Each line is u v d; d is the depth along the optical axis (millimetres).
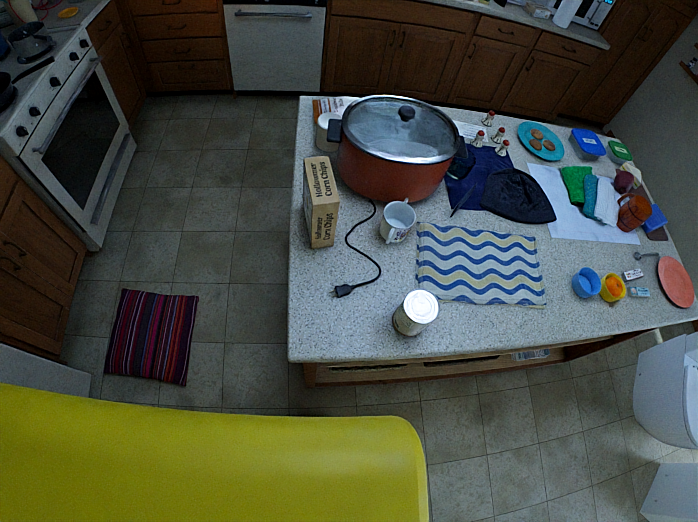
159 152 2005
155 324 1430
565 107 2698
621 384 1752
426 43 2030
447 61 2156
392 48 2053
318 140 969
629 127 2662
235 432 309
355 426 341
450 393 1608
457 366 1548
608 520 1362
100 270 1588
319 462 296
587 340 1312
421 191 895
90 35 1322
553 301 879
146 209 1803
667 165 2299
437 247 894
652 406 1513
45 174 1107
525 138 1170
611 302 910
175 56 1900
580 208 1068
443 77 2275
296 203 893
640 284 964
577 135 1190
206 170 1993
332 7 1773
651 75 2340
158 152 2003
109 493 241
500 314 836
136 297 1483
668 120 2242
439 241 904
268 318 1645
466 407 1585
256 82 2188
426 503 297
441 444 1484
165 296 1525
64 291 1317
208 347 1526
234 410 1416
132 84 1849
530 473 1459
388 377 1479
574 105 2666
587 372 1761
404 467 303
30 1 1198
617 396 1712
